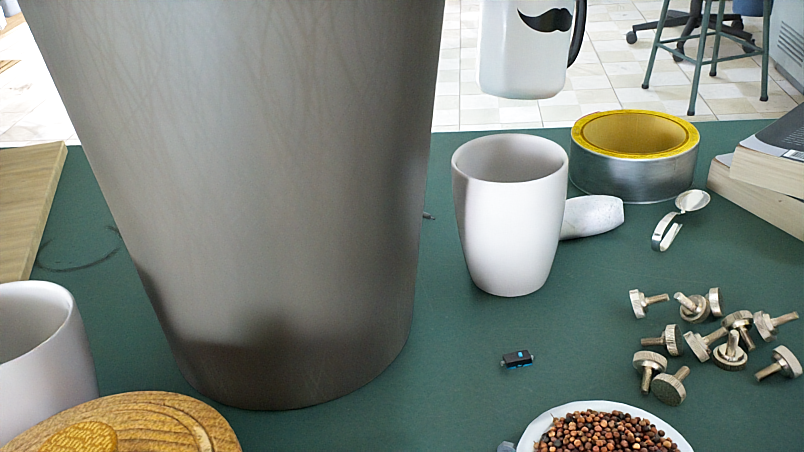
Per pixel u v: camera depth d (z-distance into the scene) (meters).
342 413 0.469
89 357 0.424
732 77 3.036
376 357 0.480
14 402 0.384
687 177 0.665
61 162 0.804
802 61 2.710
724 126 0.785
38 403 0.392
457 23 3.960
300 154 0.368
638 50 3.394
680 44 3.210
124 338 0.549
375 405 0.473
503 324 0.532
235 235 0.394
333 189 0.385
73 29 0.356
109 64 0.356
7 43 4.204
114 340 0.548
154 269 0.437
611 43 3.504
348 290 0.430
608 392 0.468
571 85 3.090
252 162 0.367
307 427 0.461
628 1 4.076
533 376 0.485
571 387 0.474
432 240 0.634
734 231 0.614
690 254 0.590
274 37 0.331
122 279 0.617
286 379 0.456
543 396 0.469
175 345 0.478
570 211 0.605
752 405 0.452
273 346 0.440
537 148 0.558
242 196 0.379
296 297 0.420
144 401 0.390
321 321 0.435
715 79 3.031
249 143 0.361
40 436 0.375
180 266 0.419
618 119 0.727
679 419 0.446
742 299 0.538
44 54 0.395
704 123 0.795
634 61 3.277
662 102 2.872
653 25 3.417
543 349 0.507
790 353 0.460
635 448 0.397
